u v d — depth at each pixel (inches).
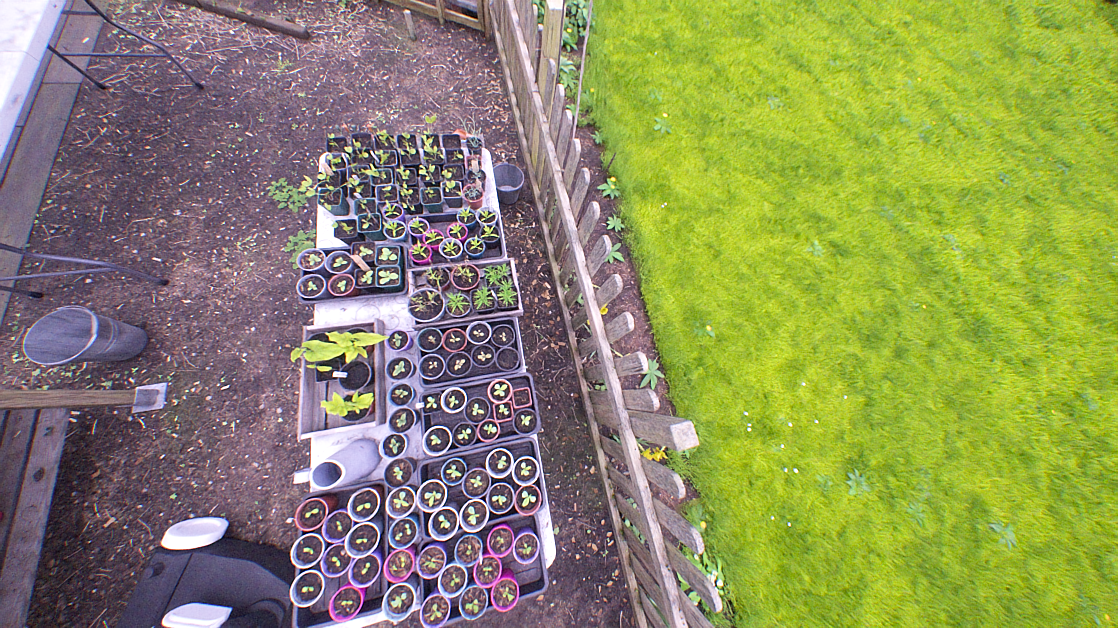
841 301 93.84
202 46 85.31
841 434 78.98
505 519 36.13
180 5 88.59
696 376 78.05
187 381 60.71
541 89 58.47
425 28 101.87
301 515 32.58
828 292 94.64
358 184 45.80
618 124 100.32
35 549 42.95
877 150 118.99
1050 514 82.16
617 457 52.41
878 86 134.96
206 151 76.14
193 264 67.64
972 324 98.73
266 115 82.07
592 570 62.24
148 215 69.22
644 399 37.54
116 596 49.75
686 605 36.13
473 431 38.43
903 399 86.94
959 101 144.00
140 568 51.28
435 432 37.20
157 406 58.31
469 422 40.55
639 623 52.79
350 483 36.46
